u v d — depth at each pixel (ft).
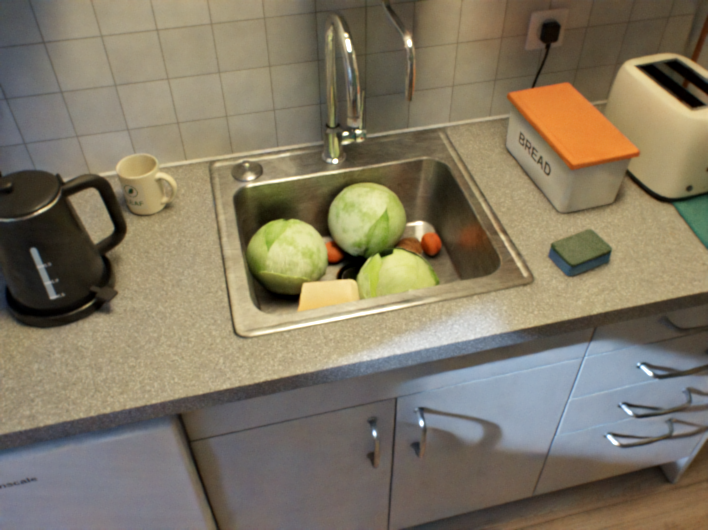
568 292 3.858
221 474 4.191
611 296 3.834
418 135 4.992
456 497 5.261
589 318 3.761
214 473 4.163
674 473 6.119
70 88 4.201
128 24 4.020
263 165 4.738
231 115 4.604
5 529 3.787
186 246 4.153
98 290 3.706
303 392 3.806
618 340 4.247
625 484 6.207
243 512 4.593
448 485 5.080
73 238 3.537
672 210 4.375
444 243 4.968
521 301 3.810
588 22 4.787
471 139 4.969
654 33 4.990
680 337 4.410
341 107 4.772
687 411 5.210
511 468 5.144
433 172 4.856
